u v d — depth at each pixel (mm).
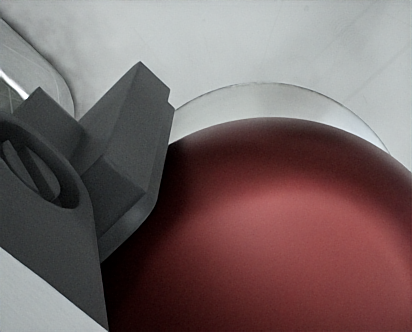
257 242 98
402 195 100
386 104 231
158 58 249
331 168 99
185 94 250
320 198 98
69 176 79
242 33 237
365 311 98
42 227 67
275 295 98
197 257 99
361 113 235
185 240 99
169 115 112
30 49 255
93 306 64
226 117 182
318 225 98
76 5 251
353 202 98
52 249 66
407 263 98
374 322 98
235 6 235
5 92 268
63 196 79
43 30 258
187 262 99
